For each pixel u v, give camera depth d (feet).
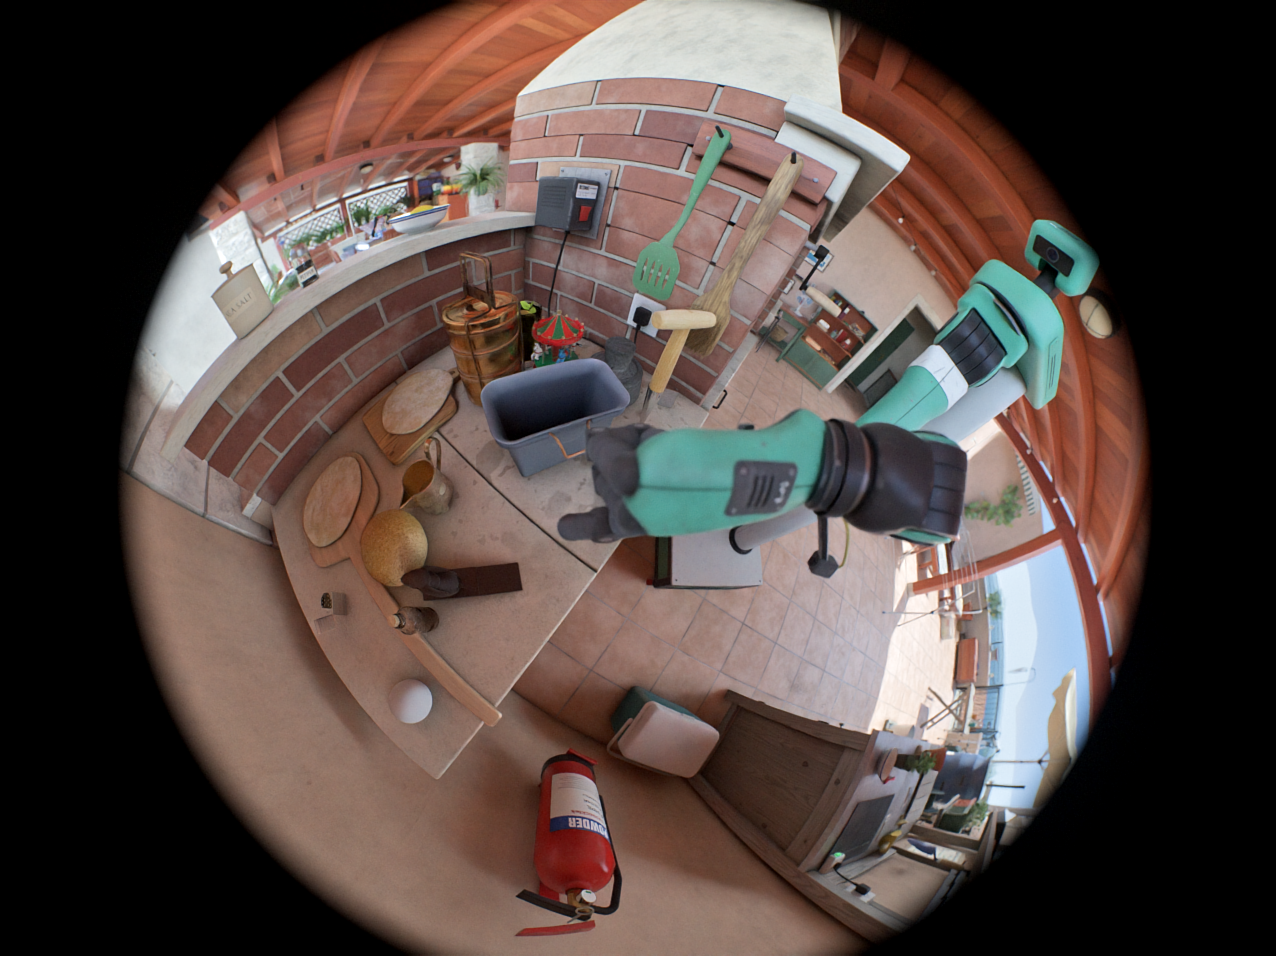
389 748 0.553
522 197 1.093
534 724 2.225
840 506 0.371
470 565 1.073
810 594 4.780
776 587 4.647
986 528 6.055
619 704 3.043
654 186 0.823
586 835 0.516
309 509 0.746
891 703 3.686
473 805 0.582
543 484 1.372
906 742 0.847
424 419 1.238
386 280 0.783
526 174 0.896
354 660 0.601
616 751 2.602
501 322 1.007
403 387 1.288
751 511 0.429
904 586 6.039
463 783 0.723
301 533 0.700
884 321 6.105
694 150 0.528
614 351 1.408
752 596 4.430
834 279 6.385
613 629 3.612
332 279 0.403
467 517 1.170
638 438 0.622
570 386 1.320
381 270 0.699
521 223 1.173
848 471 0.339
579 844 0.436
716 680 3.537
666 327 0.886
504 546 1.168
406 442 1.166
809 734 1.621
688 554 3.446
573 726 2.715
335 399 0.931
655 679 3.369
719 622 4.052
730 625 4.068
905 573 6.376
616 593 3.888
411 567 0.869
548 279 1.739
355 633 0.672
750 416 6.904
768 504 0.418
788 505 0.433
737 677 3.623
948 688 4.285
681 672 3.505
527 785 1.084
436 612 0.913
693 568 3.371
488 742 1.367
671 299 1.441
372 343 0.993
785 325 9.457
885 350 10.395
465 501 1.201
